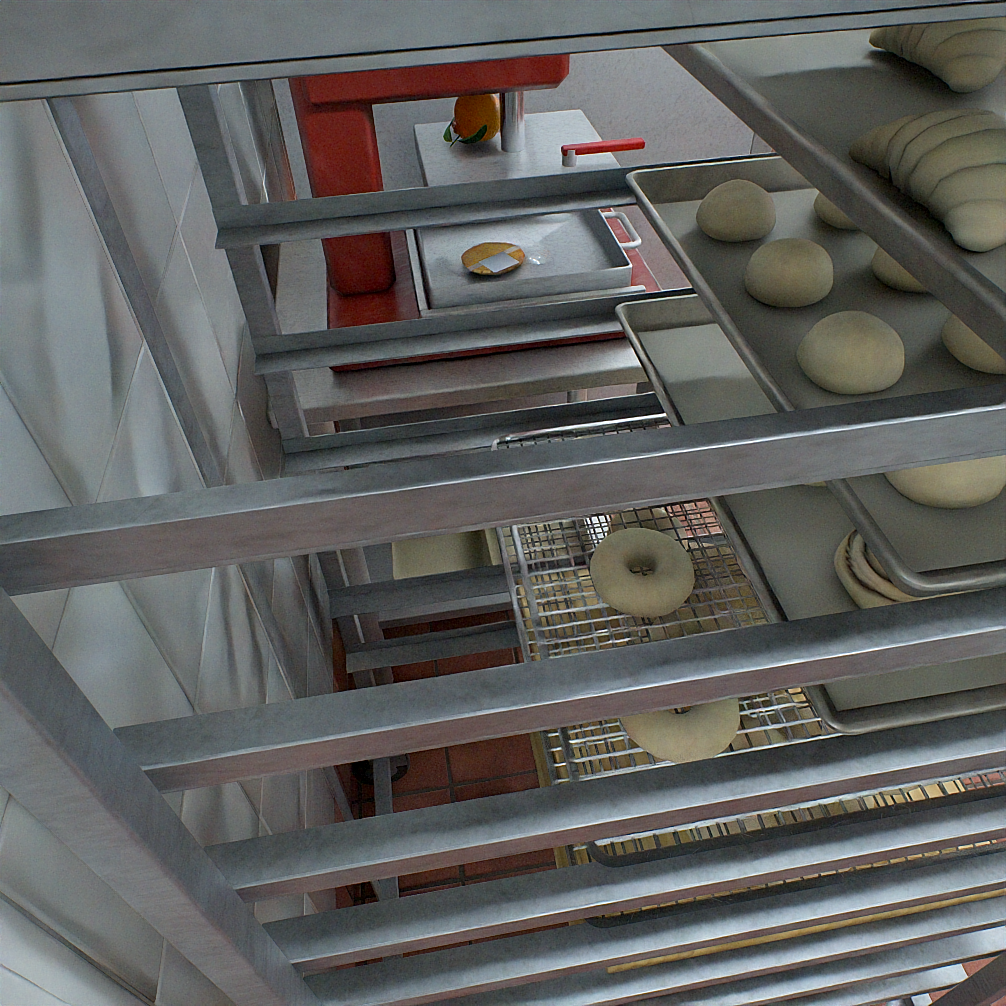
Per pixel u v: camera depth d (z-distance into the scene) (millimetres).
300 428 812
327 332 737
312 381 989
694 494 235
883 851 503
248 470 905
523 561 701
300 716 325
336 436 824
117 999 417
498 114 1002
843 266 573
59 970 365
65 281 478
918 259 311
